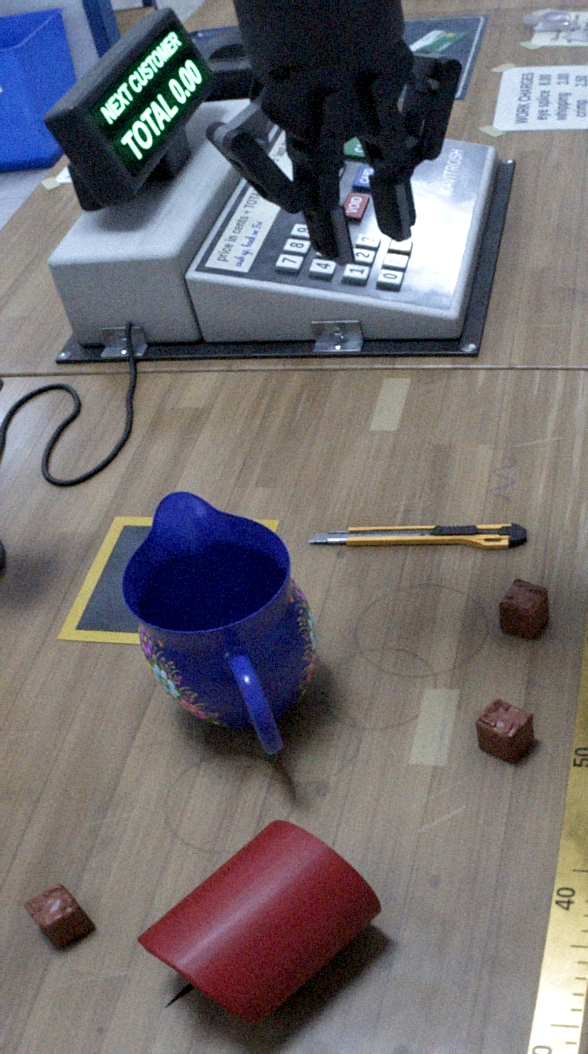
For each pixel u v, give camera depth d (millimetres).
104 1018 626
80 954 659
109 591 874
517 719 699
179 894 680
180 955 568
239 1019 615
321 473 932
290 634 703
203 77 1167
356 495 907
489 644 781
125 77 1037
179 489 947
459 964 619
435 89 589
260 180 569
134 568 718
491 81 1446
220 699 707
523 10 1638
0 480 995
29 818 736
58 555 913
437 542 854
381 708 757
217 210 1100
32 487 980
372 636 803
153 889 685
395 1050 587
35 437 1031
